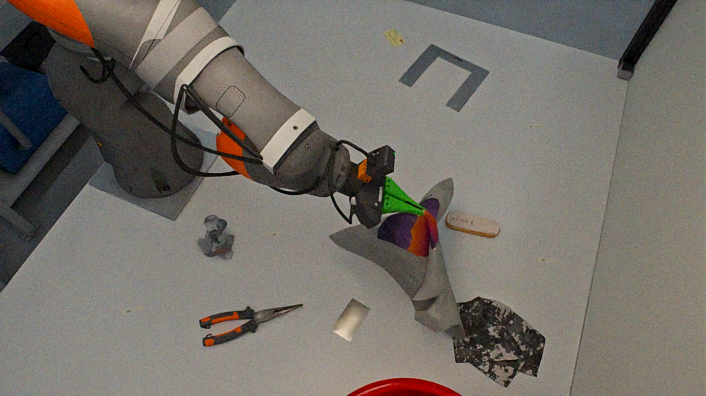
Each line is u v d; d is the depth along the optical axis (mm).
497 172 1321
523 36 1586
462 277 1171
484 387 1045
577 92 1464
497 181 1306
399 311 1130
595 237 1222
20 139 1838
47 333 1106
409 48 1559
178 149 1233
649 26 1360
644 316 826
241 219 1253
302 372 1063
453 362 1072
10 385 1048
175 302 1143
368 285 1162
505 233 1229
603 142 1370
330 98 1455
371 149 1361
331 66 1521
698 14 1075
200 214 1261
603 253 1156
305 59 1537
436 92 1465
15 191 1930
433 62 1528
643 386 741
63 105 990
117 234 1233
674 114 1017
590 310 1102
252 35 1594
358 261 1193
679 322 706
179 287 1162
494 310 1107
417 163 1337
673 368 677
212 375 1060
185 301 1144
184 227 1242
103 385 1049
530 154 1350
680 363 664
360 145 1368
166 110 1184
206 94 663
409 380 923
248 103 664
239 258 1199
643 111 1236
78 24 613
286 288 1160
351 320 1120
